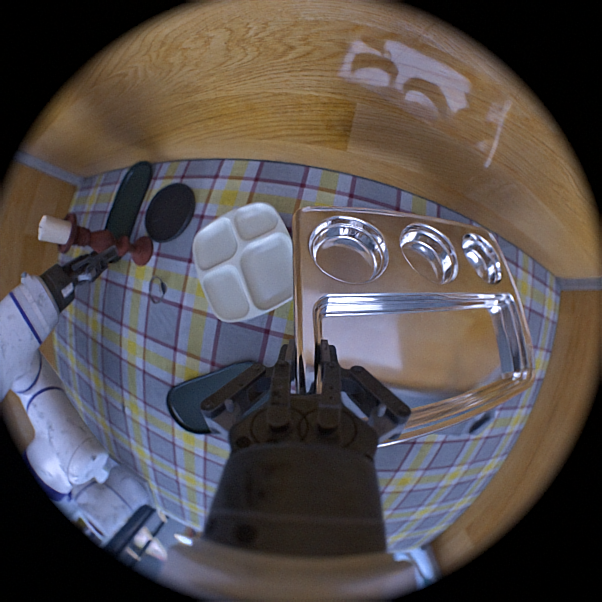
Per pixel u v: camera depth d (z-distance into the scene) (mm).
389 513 383
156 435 436
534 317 338
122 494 349
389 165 310
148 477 453
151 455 443
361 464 63
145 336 427
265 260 395
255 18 71
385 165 314
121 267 432
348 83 159
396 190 373
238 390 129
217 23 71
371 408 124
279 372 148
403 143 239
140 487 429
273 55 128
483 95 86
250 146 346
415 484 377
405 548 376
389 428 101
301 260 224
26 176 197
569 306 270
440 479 369
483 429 337
